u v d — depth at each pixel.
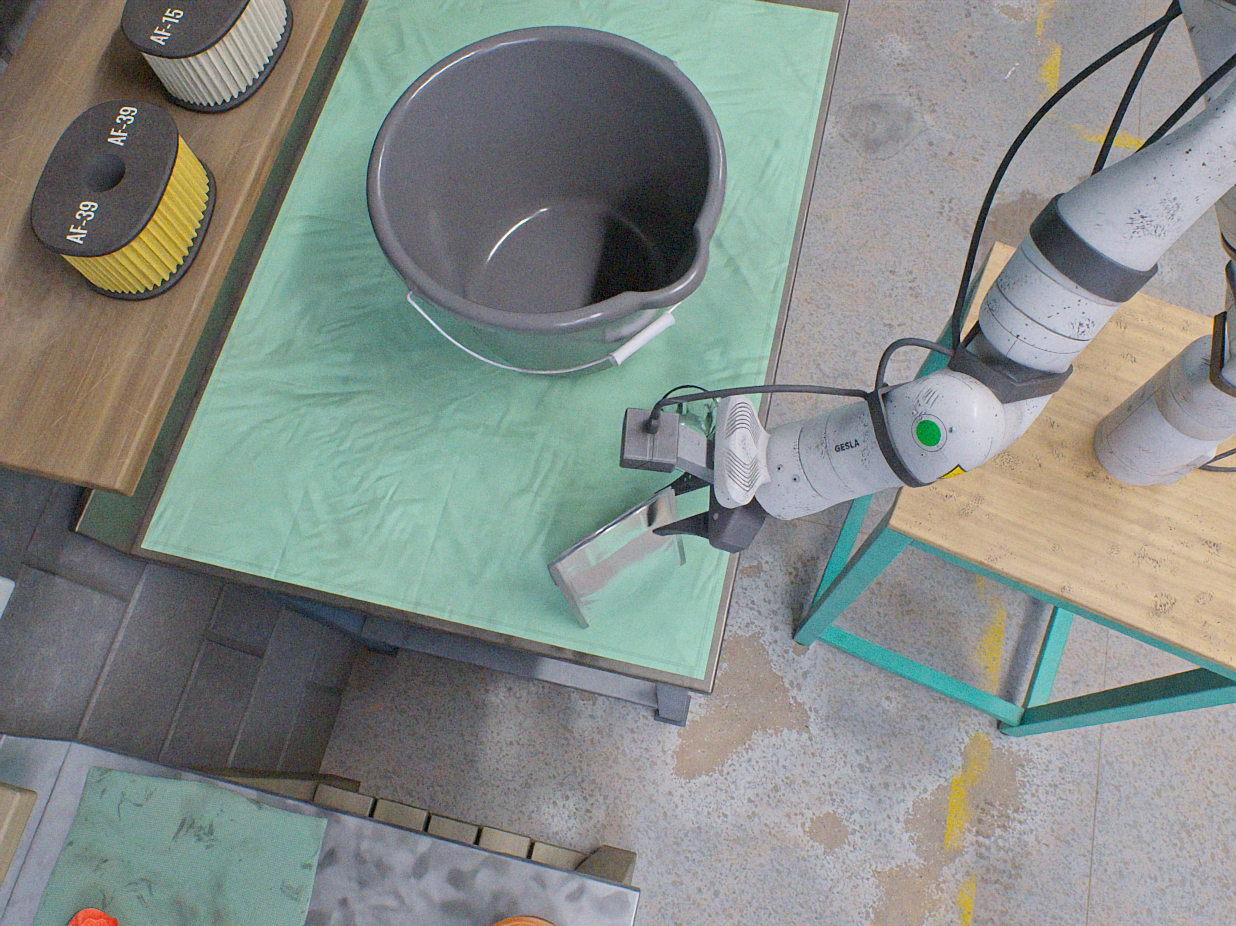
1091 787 1.733
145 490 1.042
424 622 0.999
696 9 1.267
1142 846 1.695
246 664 1.412
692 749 1.783
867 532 1.914
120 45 0.768
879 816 1.731
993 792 1.737
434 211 1.019
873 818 1.730
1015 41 2.322
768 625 1.857
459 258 1.090
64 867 0.955
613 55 0.955
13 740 0.909
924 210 2.166
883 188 2.190
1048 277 0.552
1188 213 0.510
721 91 1.219
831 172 2.210
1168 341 1.094
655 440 0.712
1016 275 0.570
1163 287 2.076
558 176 1.119
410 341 1.112
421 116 0.951
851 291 2.102
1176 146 0.489
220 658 1.331
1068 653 1.817
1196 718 1.767
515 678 1.841
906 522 1.033
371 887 0.940
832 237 2.151
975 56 2.311
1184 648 0.983
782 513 0.746
